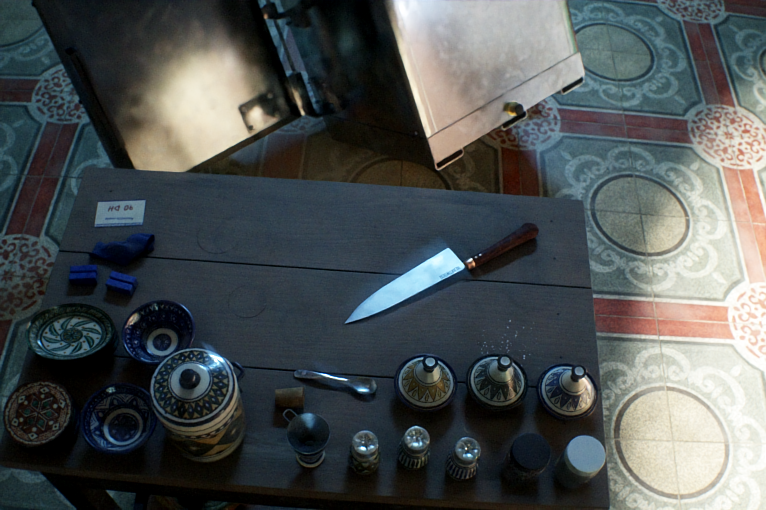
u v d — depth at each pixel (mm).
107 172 1272
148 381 1079
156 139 1961
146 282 1164
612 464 1785
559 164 2261
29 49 2454
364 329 1135
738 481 1768
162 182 1265
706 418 1852
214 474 1013
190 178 1271
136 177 1269
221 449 989
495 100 1917
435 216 1246
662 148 2313
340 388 1085
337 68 2010
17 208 2114
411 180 2209
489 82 1895
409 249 1211
